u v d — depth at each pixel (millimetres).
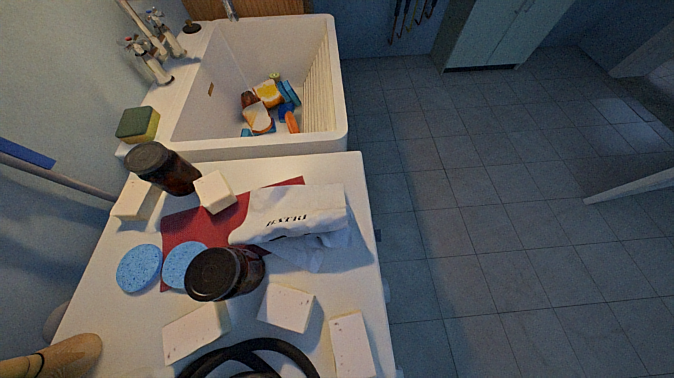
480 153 1506
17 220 328
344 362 278
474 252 1182
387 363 300
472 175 1420
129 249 380
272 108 942
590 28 2002
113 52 498
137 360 305
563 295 1076
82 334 303
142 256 360
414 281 1113
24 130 344
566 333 1000
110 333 321
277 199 419
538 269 1136
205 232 392
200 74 628
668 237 1210
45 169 346
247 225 356
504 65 1929
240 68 900
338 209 338
